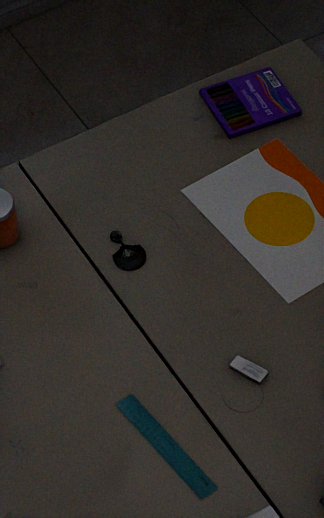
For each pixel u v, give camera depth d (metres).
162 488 1.745
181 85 3.092
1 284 1.937
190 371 1.848
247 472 1.770
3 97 3.083
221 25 3.205
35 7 3.174
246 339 1.876
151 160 2.065
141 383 1.838
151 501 1.734
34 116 3.046
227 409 1.812
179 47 3.164
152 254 1.963
